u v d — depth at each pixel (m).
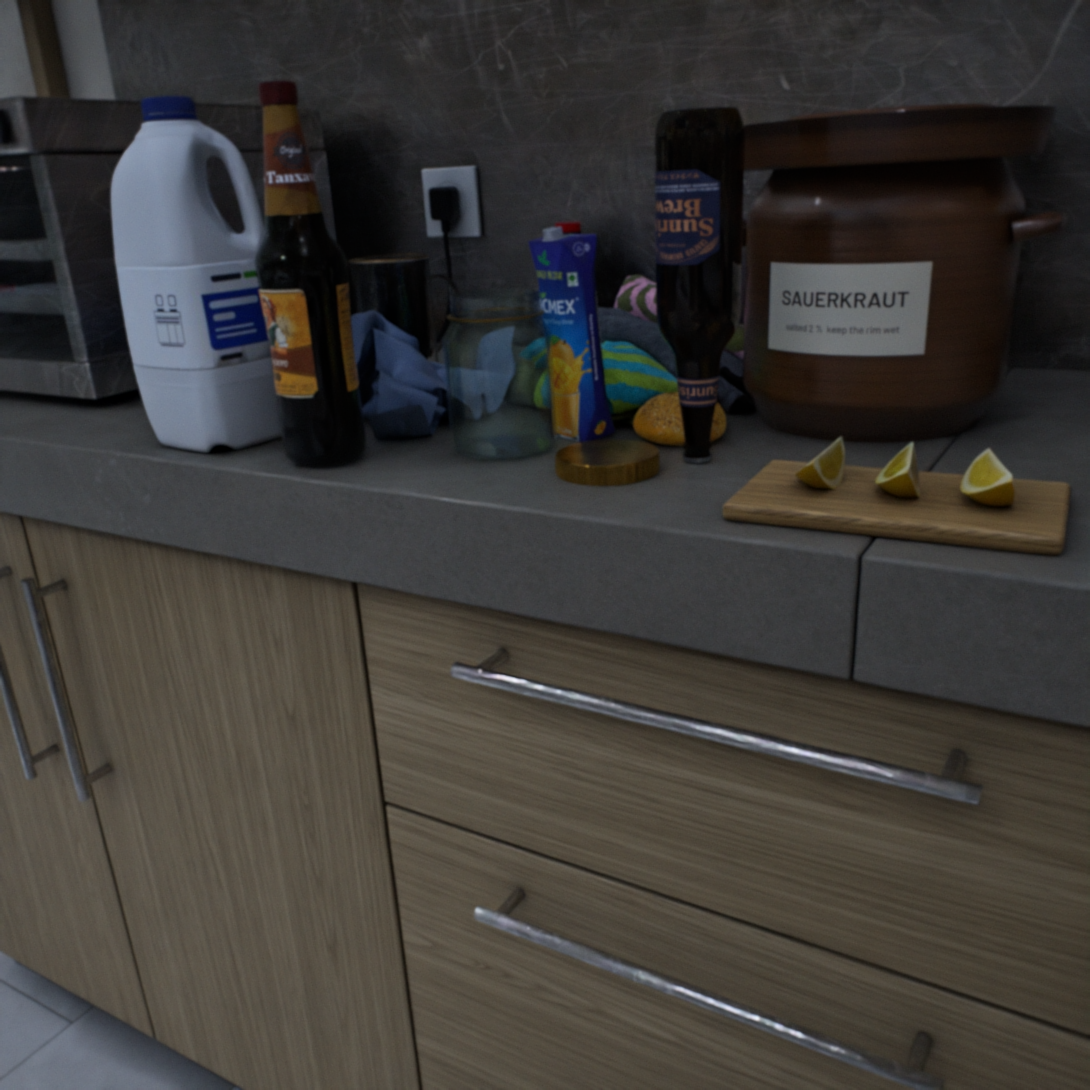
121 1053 1.419
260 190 1.192
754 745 0.610
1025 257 0.981
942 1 0.943
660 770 0.708
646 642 0.676
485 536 0.691
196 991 1.180
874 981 0.676
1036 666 0.529
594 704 0.665
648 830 0.733
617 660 0.694
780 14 1.018
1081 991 0.601
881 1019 0.684
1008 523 0.558
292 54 1.337
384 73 1.276
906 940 0.652
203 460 0.831
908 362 0.736
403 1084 1.020
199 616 0.924
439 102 1.250
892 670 0.571
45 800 1.210
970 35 0.941
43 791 1.205
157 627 0.965
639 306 0.979
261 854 1.008
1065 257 0.964
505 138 1.221
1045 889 0.590
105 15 1.482
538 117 1.190
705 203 0.659
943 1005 0.654
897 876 0.639
